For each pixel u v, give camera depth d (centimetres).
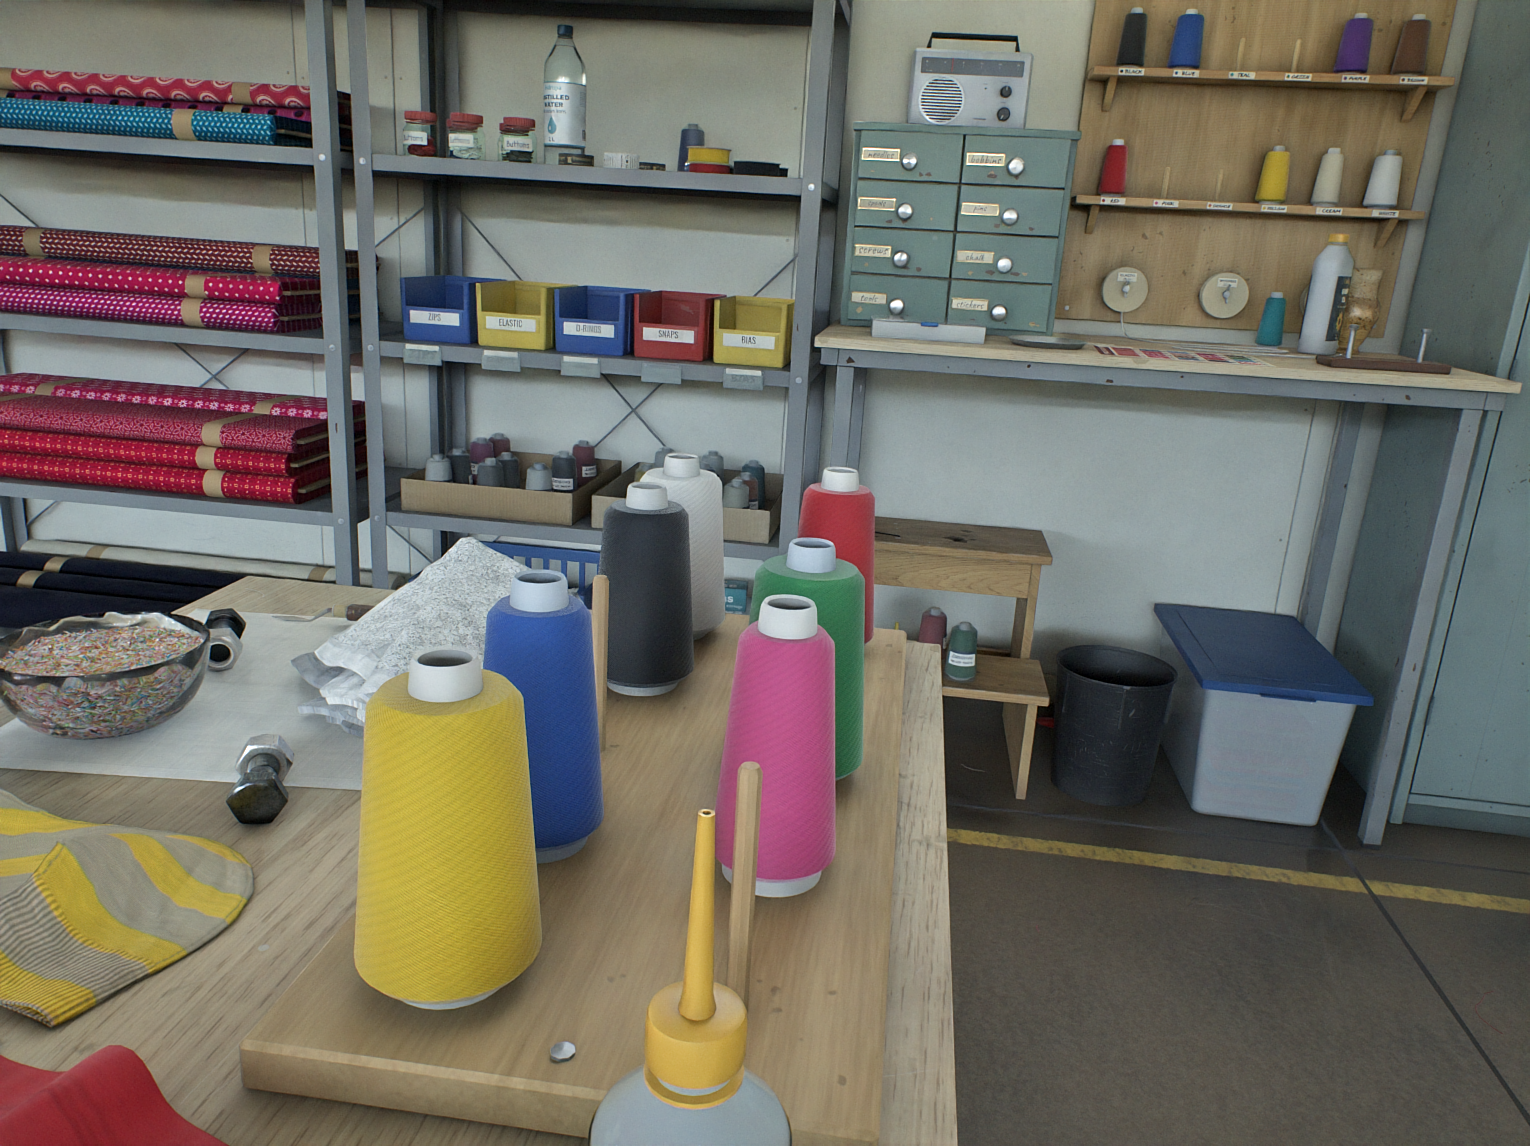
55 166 283.7
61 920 43.0
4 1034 38.4
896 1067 39.1
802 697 43.2
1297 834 227.2
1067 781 236.7
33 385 274.5
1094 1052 161.5
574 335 235.0
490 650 44.9
